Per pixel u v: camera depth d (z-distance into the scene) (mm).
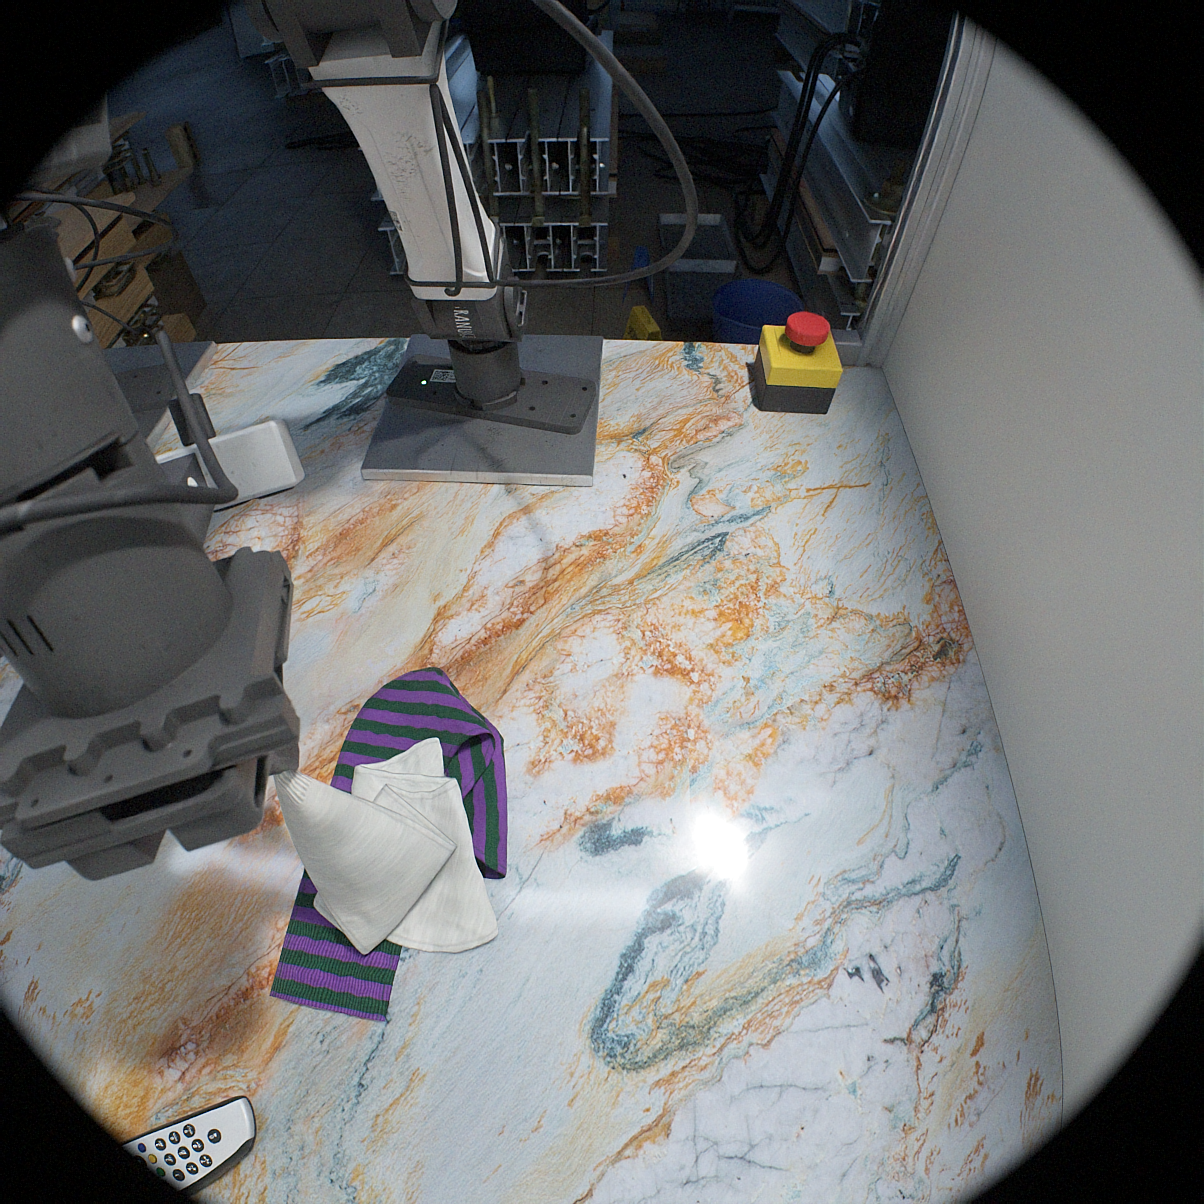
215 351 674
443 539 516
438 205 359
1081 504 338
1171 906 245
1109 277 301
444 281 429
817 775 402
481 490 545
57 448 113
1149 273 268
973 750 407
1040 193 355
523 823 388
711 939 350
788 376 559
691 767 406
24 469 108
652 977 339
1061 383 353
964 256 462
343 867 292
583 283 360
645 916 358
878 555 499
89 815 129
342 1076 311
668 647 456
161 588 139
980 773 398
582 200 2069
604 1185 283
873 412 596
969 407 464
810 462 558
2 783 124
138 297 1368
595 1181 284
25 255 99
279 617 192
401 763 404
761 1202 275
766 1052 316
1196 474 251
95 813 129
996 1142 279
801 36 3810
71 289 116
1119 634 304
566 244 2376
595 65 2313
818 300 2026
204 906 360
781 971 339
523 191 1969
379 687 442
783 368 552
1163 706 270
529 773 406
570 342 641
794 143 2010
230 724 138
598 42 156
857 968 338
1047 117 329
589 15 2105
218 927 353
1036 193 360
